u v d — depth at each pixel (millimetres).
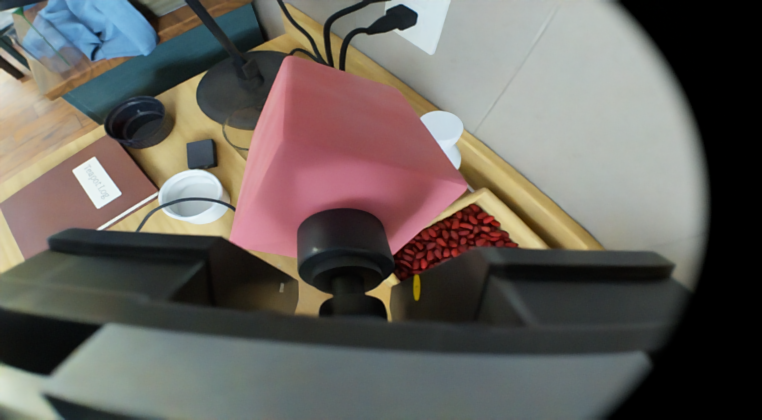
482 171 370
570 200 307
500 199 378
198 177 426
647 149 203
